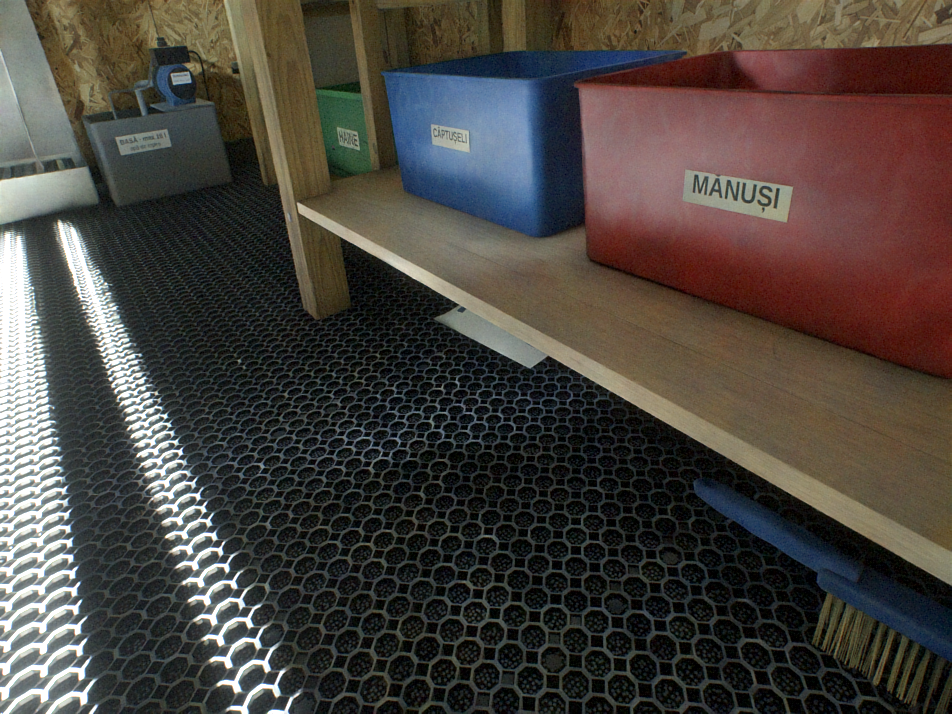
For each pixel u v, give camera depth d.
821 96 0.422
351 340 1.045
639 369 0.476
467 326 0.929
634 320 0.547
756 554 0.578
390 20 1.724
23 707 0.517
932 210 0.397
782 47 0.934
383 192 1.021
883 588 0.459
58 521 0.711
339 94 1.472
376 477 0.733
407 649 0.535
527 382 0.873
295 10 0.931
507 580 0.580
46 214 1.892
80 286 1.388
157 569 0.633
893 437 0.382
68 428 0.882
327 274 1.098
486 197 0.810
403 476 0.726
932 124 0.382
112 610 0.588
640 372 0.472
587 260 0.681
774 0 0.924
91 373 1.013
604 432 0.769
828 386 0.435
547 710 0.473
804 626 0.510
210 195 2.052
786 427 0.399
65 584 0.627
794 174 0.459
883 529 0.331
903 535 0.323
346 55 1.779
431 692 0.487
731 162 0.497
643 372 0.471
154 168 2.023
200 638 0.556
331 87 1.629
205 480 0.752
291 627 0.558
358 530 0.650
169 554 0.643
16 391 0.986
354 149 1.508
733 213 0.511
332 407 0.866
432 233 0.810
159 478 0.763
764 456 0.381
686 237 0.558
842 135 0.424
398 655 0.518
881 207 0.419
